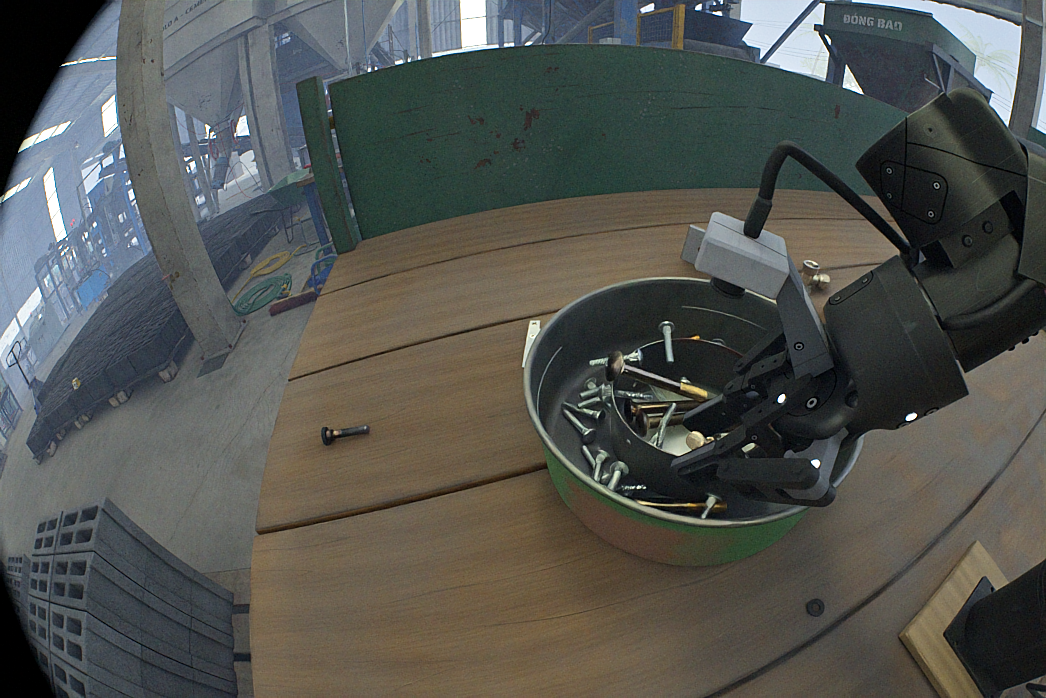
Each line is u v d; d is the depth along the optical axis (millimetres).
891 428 155
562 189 775
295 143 5876
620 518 228
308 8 3041
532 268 555
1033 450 319
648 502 279
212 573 749
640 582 253
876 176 127
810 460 162
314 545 249
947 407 374
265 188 4902
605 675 206
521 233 649
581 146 720
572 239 628
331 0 3165
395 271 562
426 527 274
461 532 274
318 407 355
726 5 2327
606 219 696
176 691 290
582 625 230
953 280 119
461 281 531
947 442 336
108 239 3598
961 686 153
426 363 407
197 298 1463
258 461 1235
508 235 644
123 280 2665
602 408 365
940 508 281
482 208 740
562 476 254
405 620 220
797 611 232
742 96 730
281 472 293
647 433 344
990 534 252
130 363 1304
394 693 181
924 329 123
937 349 121
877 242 730
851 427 158
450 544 266
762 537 230
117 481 947
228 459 1217
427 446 329
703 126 765
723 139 802
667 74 654
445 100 557
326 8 3291
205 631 522
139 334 1439
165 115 755
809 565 257
